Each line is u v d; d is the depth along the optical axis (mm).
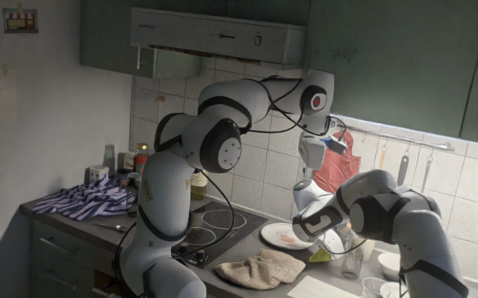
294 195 1475
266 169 1940
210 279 1433
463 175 1568
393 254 1614
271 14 1458
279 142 1887
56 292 1863
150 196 918
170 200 920
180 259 1043
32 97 1750
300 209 1489
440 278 868
